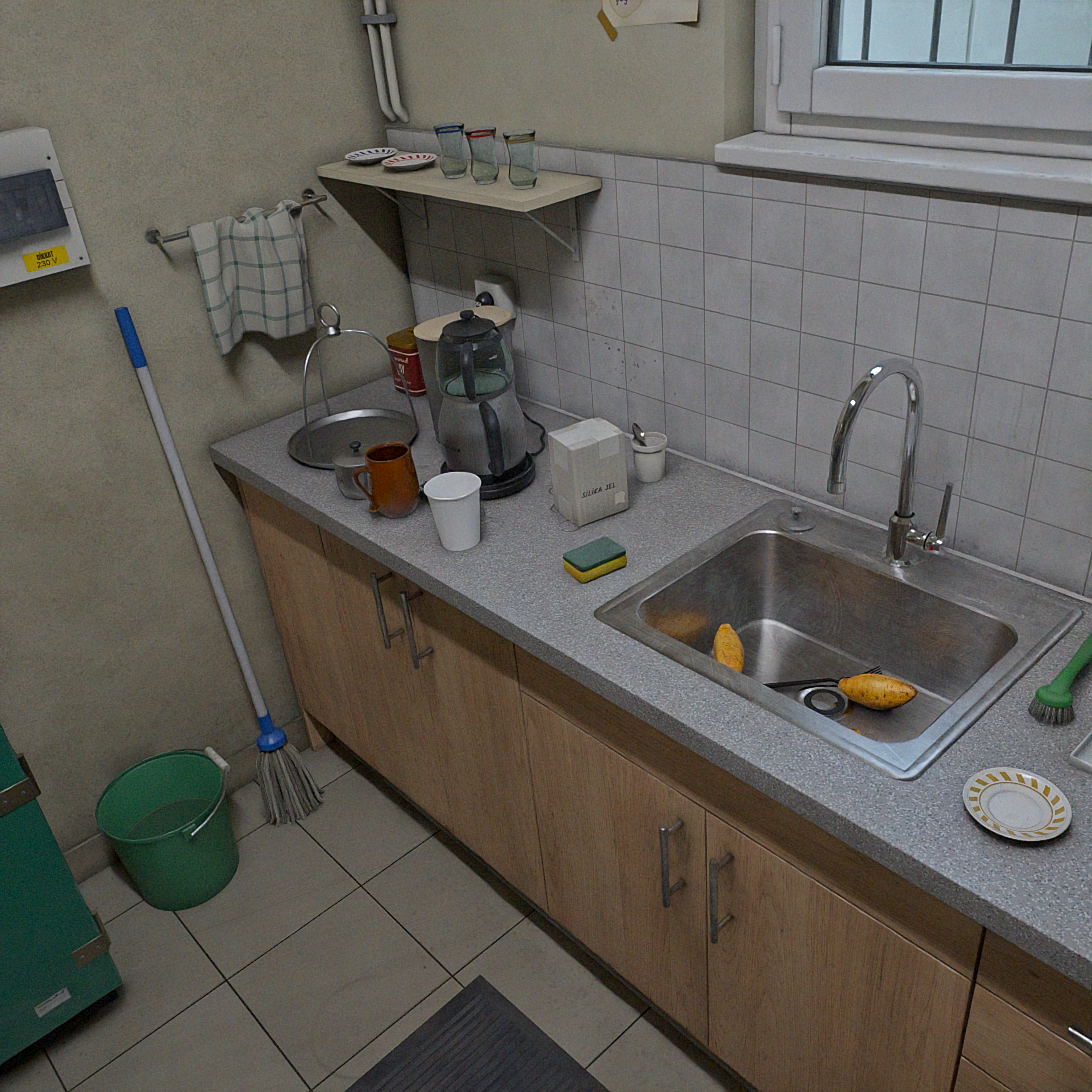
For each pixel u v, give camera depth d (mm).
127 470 2144
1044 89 1294
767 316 1701
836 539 1681
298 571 2254
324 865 2372
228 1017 2056
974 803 1164
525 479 1920
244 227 2056
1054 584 1513
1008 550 1546
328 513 1919
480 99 2015
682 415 1945
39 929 1853
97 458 2093
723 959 1591
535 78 1883
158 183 1994
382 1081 1907
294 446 2170
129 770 2343
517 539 1777
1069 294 1326
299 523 2137
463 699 1899
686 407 1928
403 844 2405
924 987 1263
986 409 1479
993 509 1537
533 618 1571
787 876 1378
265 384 2293
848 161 1457
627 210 1834
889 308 1527
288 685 2620
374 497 1853
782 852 1365
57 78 1818
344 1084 1914
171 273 2069
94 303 1988
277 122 2112
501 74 1944
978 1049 1236
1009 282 1378
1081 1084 1133
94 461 2091
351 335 2401
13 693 2139
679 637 1674
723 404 1855
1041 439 1436
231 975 2141
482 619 1632
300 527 2142
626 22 1679
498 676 1759
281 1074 1942
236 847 2393
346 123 2215
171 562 2283
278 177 2153
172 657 2365
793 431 1761
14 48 1759
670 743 1455
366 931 2204
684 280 1803
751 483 1872
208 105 2008
